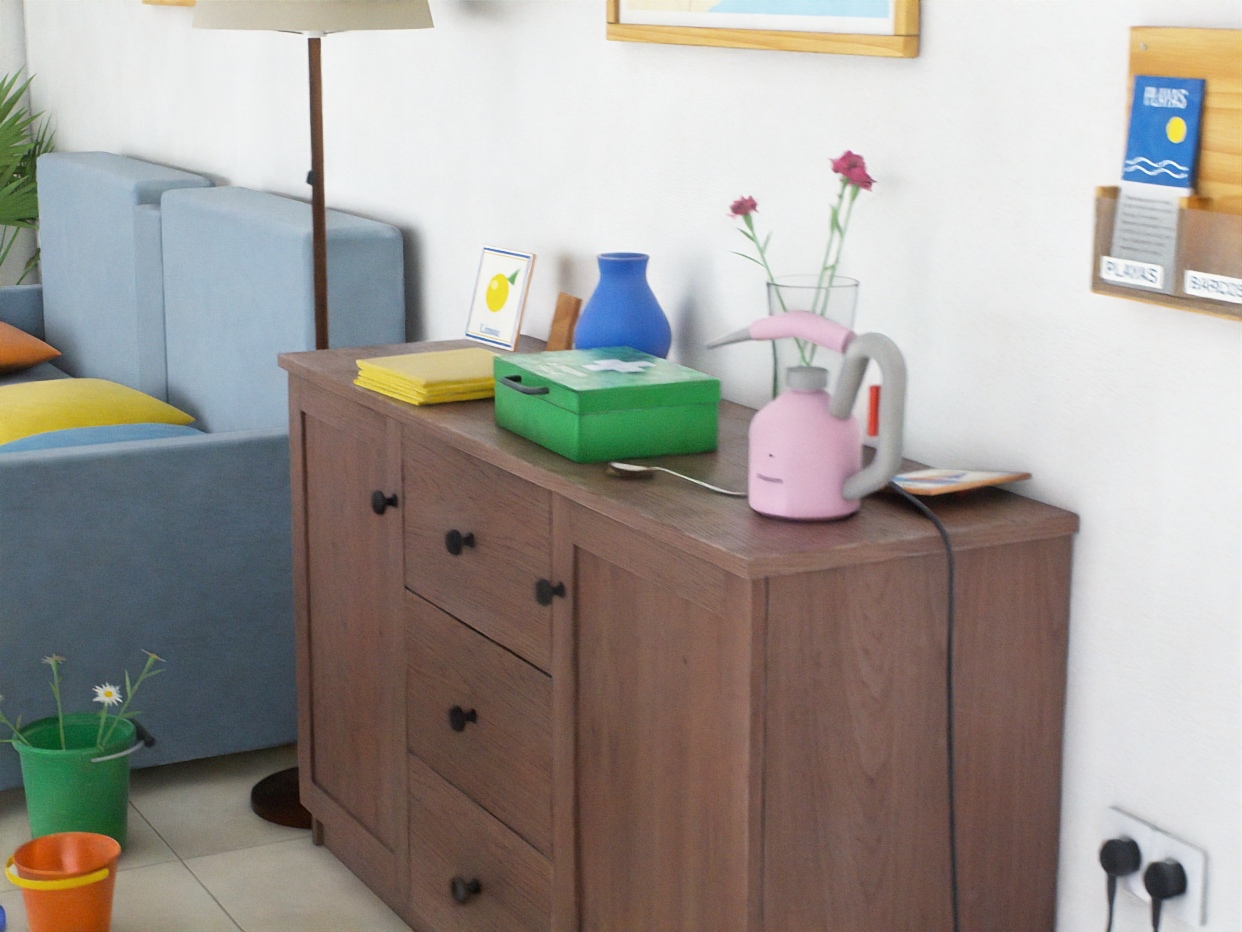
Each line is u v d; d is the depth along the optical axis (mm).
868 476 2380
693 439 2745
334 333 3951
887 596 2361
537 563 2727
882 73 2703
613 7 3237
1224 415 2239
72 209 5265
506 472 2782
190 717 3870
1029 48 2453
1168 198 2234
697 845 2451
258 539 3866
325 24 3383
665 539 2405
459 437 2870
